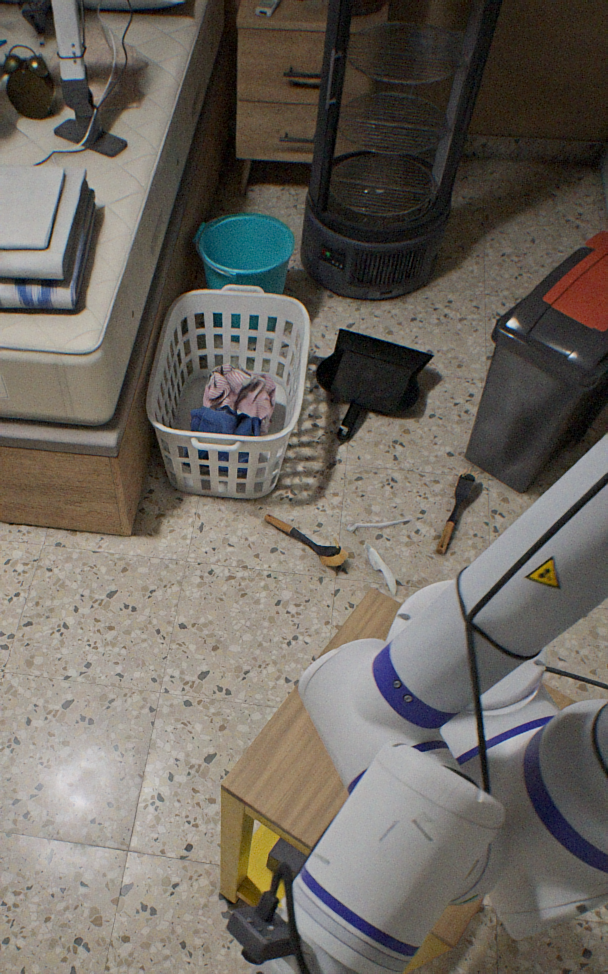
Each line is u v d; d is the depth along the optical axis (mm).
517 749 724
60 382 1676
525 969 1557
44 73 1899
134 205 1826
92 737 1817
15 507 2048
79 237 1663
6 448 1848
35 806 1742
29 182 1648
